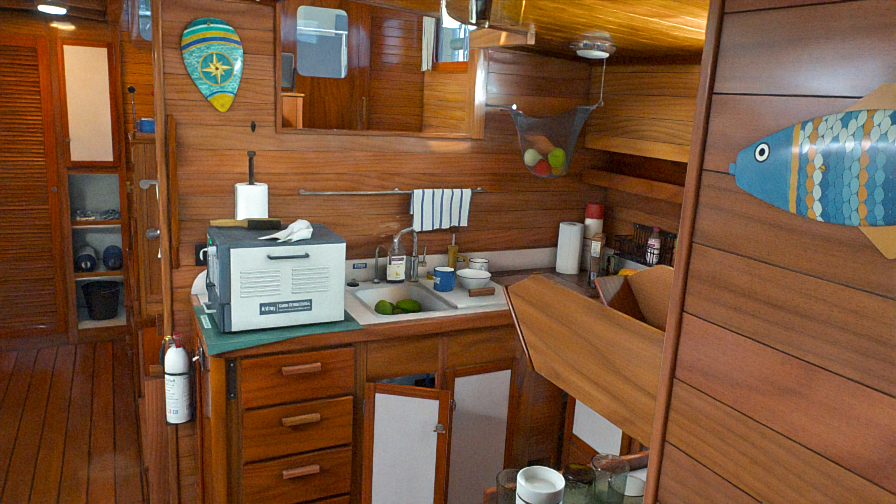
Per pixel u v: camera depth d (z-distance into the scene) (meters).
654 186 2.850
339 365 2.309
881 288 0.617
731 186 0.761
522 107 3.055
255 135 2.558
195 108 2.443
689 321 0.827
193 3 2.365
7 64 3.959
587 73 3.173
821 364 0.674
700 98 0.787
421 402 2.357
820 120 0.652
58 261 4.300
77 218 4.398
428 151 2.895
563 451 2.851
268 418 2.235
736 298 0.763
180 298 2.568
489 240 3.135
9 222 4.140
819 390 0.677
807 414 0.690
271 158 2.604
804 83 0.675
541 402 2.783
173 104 2.408
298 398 2.268
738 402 0.767
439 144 2.911
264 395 2.211
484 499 1.403
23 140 4.081
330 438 2.356
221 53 2.414
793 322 0.699
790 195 0.680
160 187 2.438
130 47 4.277
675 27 2.035
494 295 2.729
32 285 4.265
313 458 2.344
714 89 0.776
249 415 2.203
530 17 2.177
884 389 0.619
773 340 0.722
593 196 3.352
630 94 2.954
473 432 2.639
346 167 2.747
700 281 0.809
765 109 0.717
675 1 1.666
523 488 1.223
